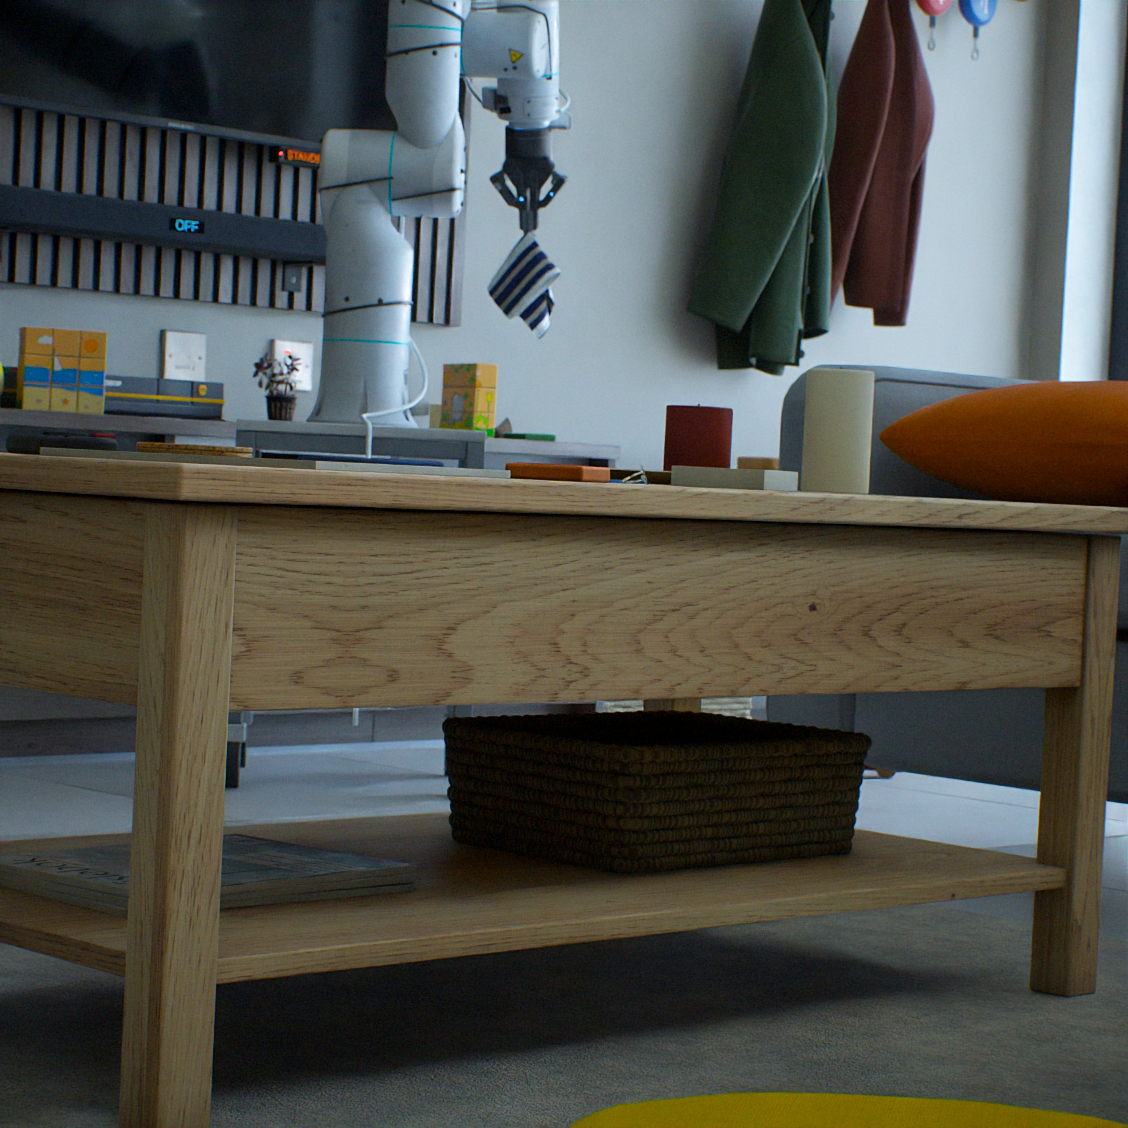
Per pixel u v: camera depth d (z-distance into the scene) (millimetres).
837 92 5779
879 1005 2460
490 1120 1952
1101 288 6309
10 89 4280
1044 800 2562
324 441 3867
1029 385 3170
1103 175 6290
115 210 4397
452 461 4572
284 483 1853
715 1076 2133
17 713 3963
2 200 4253
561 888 2268
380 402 3951
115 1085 2002
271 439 3861
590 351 5326
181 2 4492
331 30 4708
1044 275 6255
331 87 4715
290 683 1898
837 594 2291
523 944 2072
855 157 5653
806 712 3306
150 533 1849
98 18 4384
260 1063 2099
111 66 4406
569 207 5266
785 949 2732
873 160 5639
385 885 2197
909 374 3355
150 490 1816
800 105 5423
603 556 2100
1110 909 3141
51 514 1943
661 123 5424
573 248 5279
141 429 4071
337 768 4200
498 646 2030
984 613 2429
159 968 1835
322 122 4706
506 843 2464
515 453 4592
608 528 2102
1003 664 2452
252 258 4726
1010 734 3108
